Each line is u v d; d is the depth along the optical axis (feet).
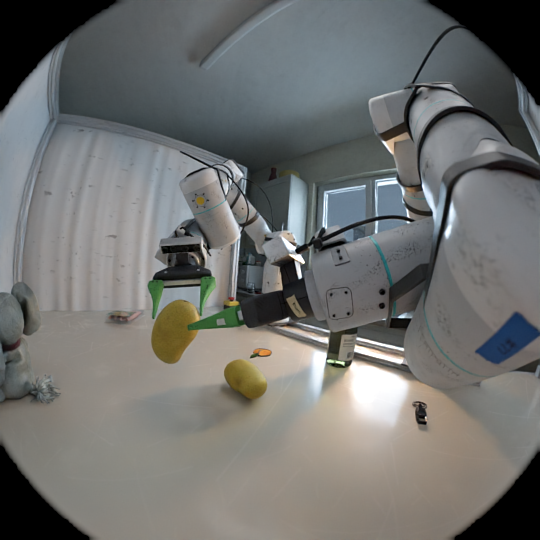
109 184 2.598
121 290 2.945
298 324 3.128
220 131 6.012
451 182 0.215
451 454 0.554
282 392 1.328
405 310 0.628
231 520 0.387
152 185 3.133
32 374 0.643
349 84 3.501
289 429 0.944
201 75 3.439
